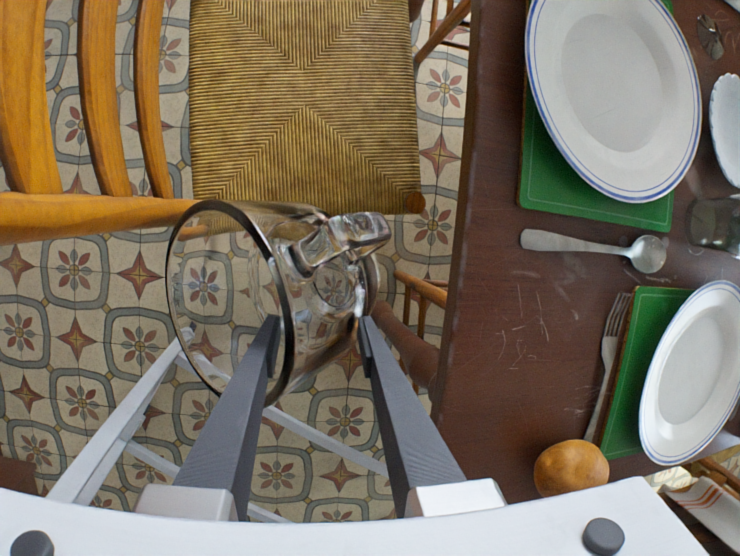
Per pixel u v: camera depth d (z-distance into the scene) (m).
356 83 0.617
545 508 0.051
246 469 0.086
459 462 0.371
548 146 0.342
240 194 0.603
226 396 0.100
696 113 0.355
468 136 0.343
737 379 0.431
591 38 0.334
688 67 0.347
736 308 0.410
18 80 0.191
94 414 0.997
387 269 1.121
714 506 0.659
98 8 0.281
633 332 0.391
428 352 0.635
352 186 0.636
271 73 0.591
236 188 0.600
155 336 1.013
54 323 0.946
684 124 0.356
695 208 0.401
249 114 0.590
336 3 0.592
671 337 0.385
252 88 0.586
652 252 0.388
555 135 0.319
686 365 0.416
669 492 0.716
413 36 1.053
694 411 0.433
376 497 1.210
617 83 0.346
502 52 0.329
